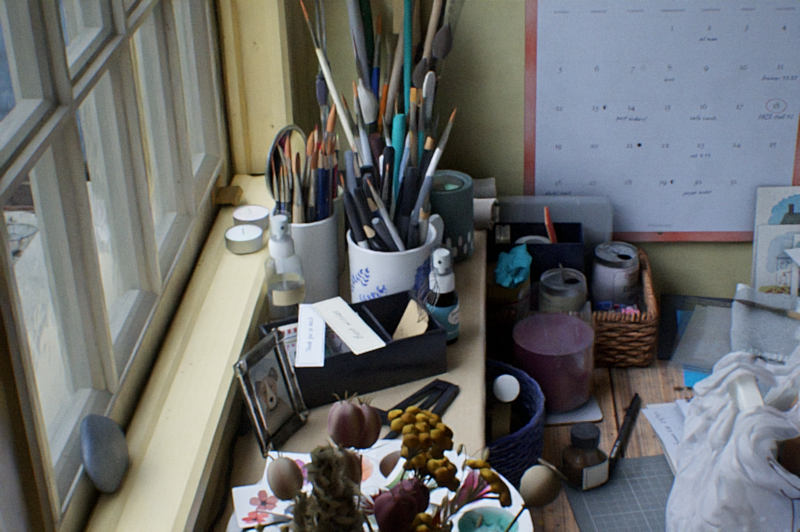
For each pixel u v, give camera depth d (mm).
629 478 1299
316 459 621
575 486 1290
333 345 1220
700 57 1484
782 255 1568
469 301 1351
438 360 1222
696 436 1114
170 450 1048
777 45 1473
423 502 636
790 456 1064
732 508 1007
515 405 1368
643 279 1523
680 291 1638
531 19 1476
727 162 1539
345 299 1362
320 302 1246
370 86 1487
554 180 1562
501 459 1250
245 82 1478
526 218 1586
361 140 1348
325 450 616
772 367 1091
